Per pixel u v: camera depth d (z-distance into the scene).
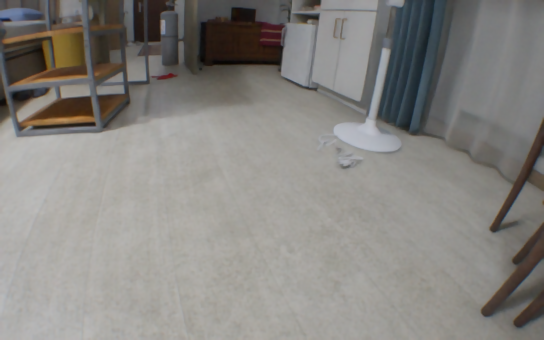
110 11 4.212
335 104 1.735
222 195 0.741
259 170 0.883
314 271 0.529
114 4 4.181
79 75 0.981
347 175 0.904
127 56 3.519
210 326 0.396
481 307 0.430
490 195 0.850
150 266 0.491
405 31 1.234
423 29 1.135
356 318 0.430
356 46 1.462
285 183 0.826
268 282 0.495
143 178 0.771
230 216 0.664
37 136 0.956
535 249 0.322
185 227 0.609
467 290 0.475
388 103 1.433
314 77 1.933
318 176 0.881
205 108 1.424
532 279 0.478
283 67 2.284
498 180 0.969
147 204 0.666
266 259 0.549
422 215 0.724
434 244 0.613
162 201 0.685
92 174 0.755
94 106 0.981
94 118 1.028
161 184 0.755
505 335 0.359
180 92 1.703
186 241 0.569
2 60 0.755
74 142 0.938
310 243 0.603
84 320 0.351
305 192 0.791
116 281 0.441
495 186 0.918
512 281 0.358
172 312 0.408
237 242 0.586
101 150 0.901
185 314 0.409
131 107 1.370
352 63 1.522
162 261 0.508
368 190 0.828
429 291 0.481
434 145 1.257
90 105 1.181
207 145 1.016
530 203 0.811
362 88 1.480
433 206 0.769
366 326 0.414
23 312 0.319
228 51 2.797
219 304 0.438
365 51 1.402
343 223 0.676
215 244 0.573
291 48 2.102
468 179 0.954
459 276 0.513
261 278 0.503
